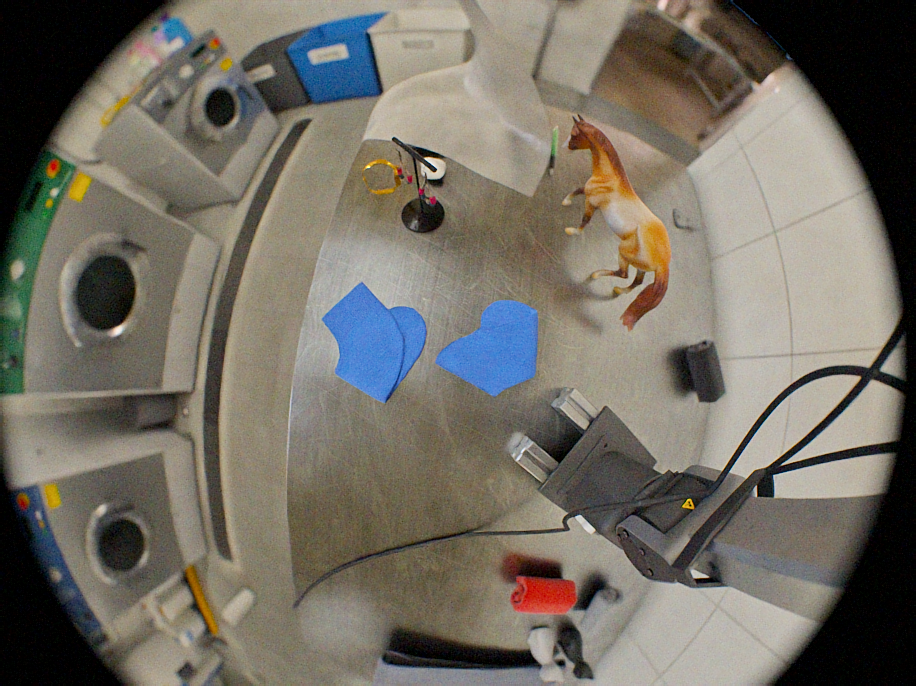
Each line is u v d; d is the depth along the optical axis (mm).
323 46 729
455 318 311
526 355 299
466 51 871
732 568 57
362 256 314
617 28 536
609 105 1236
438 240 315
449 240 315
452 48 818
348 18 704
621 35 1343
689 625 169
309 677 1054
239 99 720
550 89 1151
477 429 306
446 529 301
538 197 318
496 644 291
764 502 65
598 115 1227
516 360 302
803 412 130
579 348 310
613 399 307
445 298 312
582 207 317
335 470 304
